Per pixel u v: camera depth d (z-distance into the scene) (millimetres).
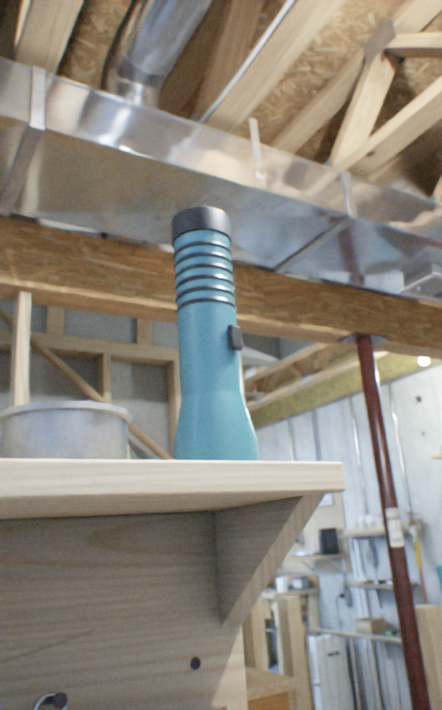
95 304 2039
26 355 1839
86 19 1620
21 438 284
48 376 2952
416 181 2486
